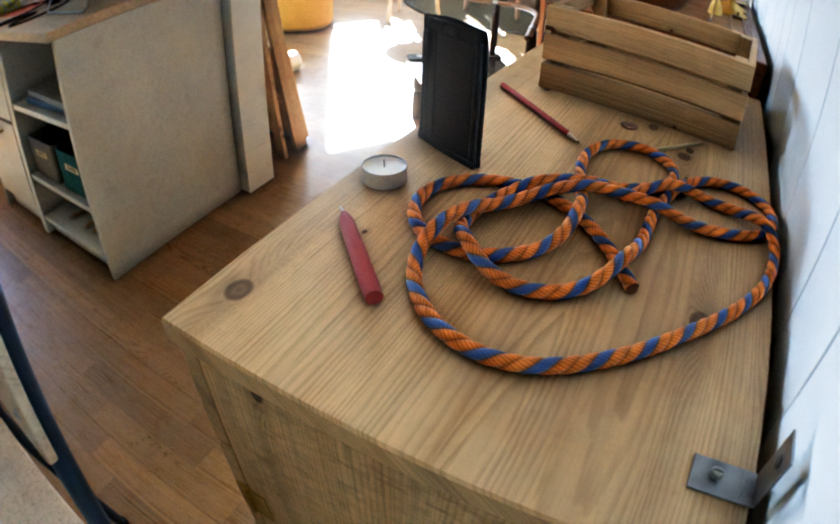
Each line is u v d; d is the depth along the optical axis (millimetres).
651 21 730
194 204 1648
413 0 4168
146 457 1015
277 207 1754
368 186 477
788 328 352
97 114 1212
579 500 255
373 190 475
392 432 288
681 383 315
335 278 385
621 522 243
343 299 368
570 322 357
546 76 681
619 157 546
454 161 520
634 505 250
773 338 387
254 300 364
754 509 266
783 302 391
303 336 341
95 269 1479
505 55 3072
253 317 351
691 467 265
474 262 382
